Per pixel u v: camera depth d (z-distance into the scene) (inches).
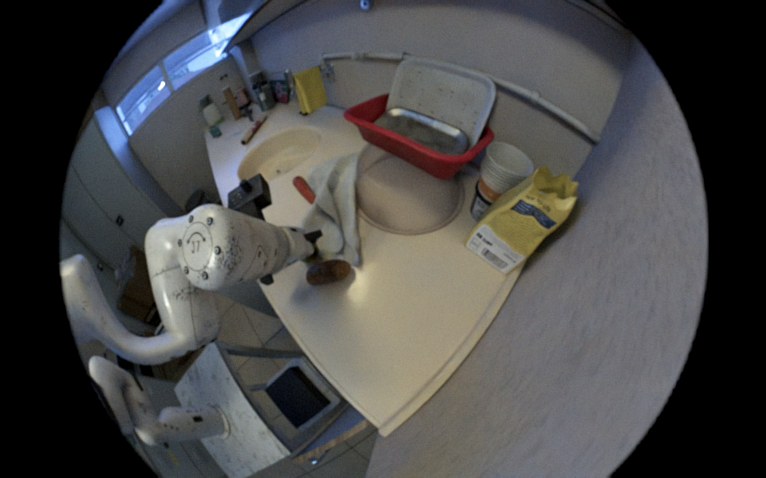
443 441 5.33
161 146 36.05
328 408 30.84
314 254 17.39
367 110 19.65
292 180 24.99
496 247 15.18
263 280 8.29
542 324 6.57
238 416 11.58
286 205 22.74
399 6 11.37
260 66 40.48
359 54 18.11
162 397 18.56
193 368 13.58
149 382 17.39
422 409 10.62
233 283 5.63
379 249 19.02
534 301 9.04
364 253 18.90
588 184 8.80
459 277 17.13
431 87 16.51
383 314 16.00
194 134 46.18
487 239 15.41
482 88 13.44
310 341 15.04
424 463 4.51
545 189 11.38
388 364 13.93
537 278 10.80
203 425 7.69
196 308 4.98
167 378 33.29
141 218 32.21
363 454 30.13
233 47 30.34
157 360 2.81
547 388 3.44
